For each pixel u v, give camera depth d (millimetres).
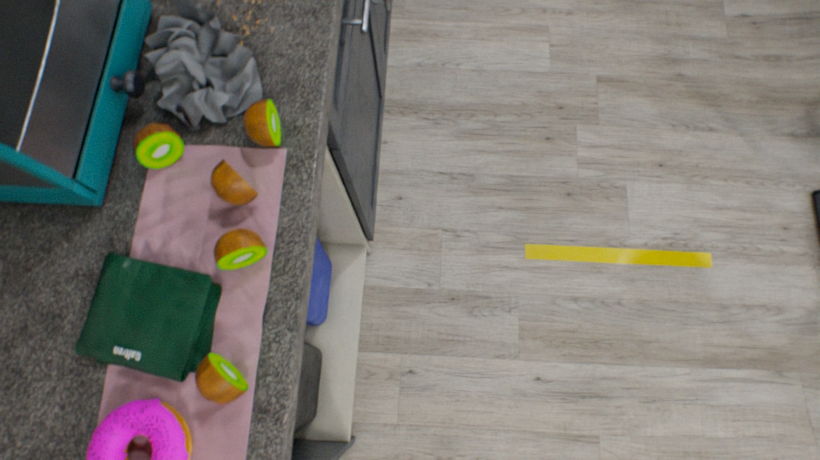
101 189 555
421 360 1406
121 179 577
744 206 1537
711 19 1732
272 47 626
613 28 1716
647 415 1367
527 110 1626
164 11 643
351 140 984
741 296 1459
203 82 588
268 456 495
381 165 1571
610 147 1590
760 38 1710
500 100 1636
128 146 589
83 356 521
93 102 575
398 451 1341
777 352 1414
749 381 1391
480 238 1506
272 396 511
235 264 527
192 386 512
